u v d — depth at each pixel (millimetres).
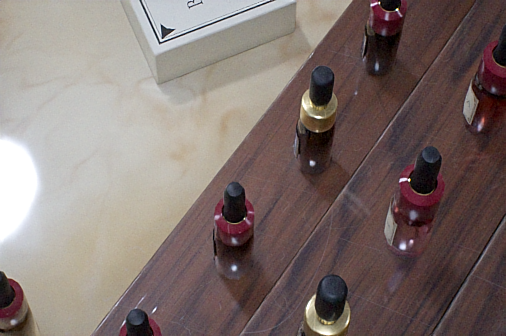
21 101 750
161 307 645
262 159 695
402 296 574
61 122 742
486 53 577
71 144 733
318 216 676
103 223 705
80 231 702
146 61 767
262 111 749
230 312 644
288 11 757
